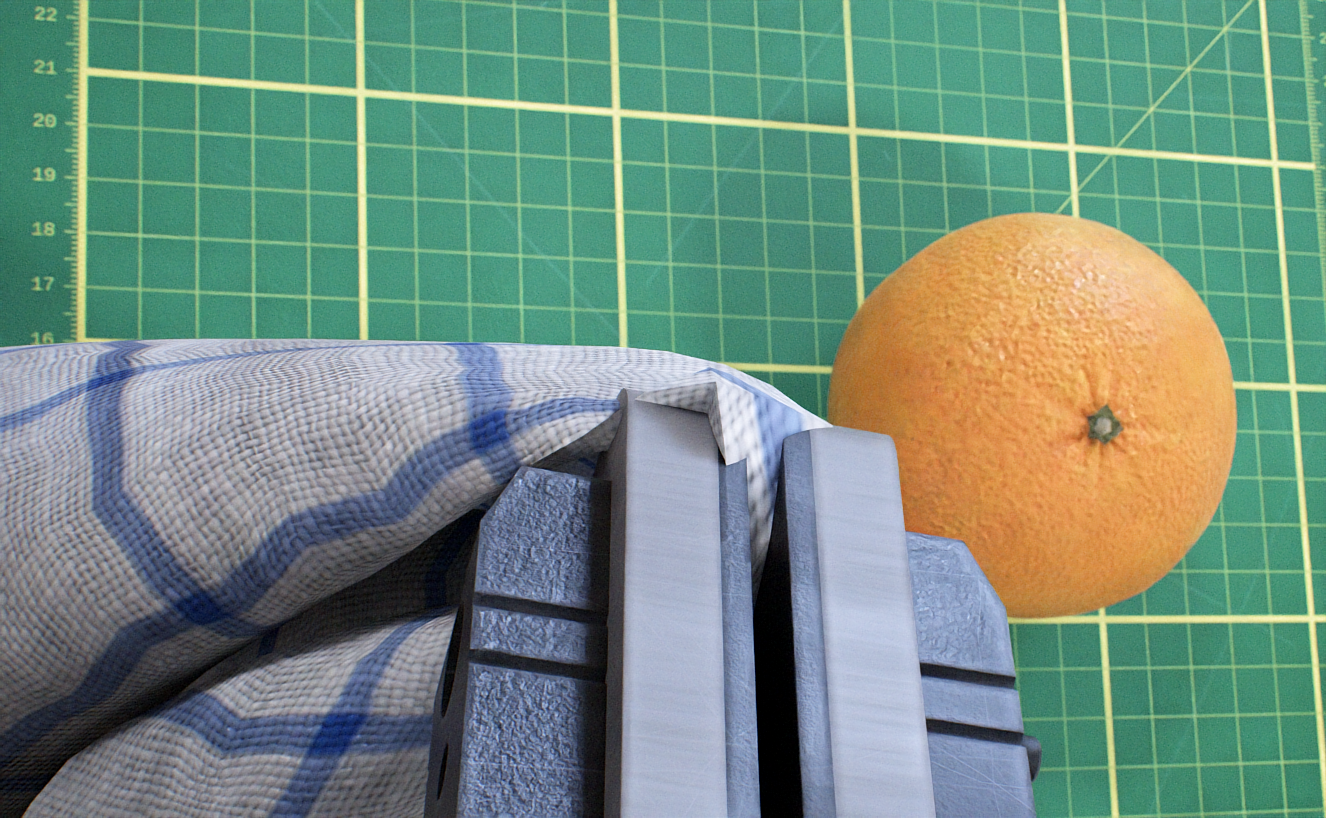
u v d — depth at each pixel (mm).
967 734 133
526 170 485
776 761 127
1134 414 442
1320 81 562
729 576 130
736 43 508
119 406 163
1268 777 524
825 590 131
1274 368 543
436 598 185
